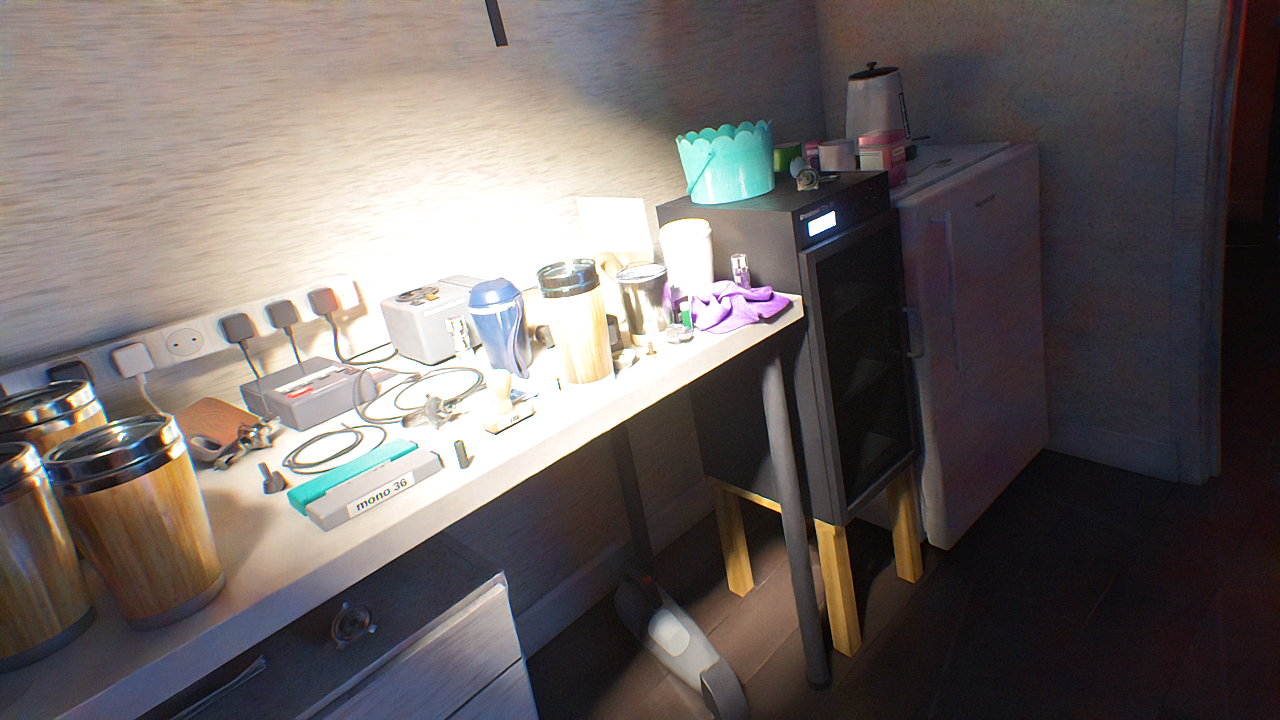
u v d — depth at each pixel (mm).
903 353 1545
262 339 1270
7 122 1061
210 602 753
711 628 1678
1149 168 1747
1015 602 1632
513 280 1574
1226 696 1404
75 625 744
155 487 703
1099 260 1876
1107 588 1644
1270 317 2687
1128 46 1703
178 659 704
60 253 1103
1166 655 1485
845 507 1442
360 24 1326
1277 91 2908
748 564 1754
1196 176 1699
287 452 1031
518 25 1528
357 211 1348
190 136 1182
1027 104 1869
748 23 1992
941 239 1572
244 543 839
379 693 889
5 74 1057
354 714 873
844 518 1443
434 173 1435
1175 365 1848
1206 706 1390
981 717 1405
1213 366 1854
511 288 1133
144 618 728
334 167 1316
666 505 1954
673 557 1916
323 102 1296
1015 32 1839
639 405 1043
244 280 1244
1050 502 1913
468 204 1488
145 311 1168
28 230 1082
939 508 1703
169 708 895
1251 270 3077
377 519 831
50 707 670
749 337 1194
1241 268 3109
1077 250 1902
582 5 1628
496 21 1490
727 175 1401
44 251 1093
